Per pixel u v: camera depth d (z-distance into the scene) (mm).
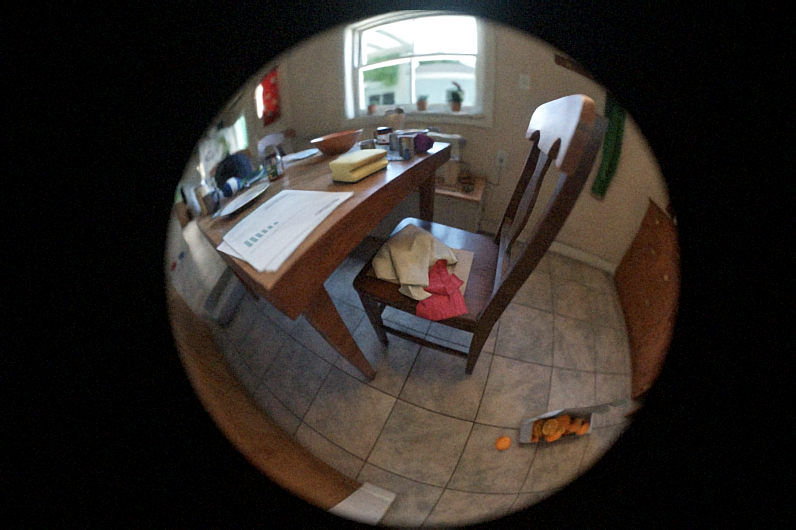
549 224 249
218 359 572
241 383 610
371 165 406
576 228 1183
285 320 960
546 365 780
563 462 375
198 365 305
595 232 1111
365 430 602
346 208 303
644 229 707
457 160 974
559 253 1379
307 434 538
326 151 649
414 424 636
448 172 1030
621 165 668
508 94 775
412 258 610
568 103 164
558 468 358
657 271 545
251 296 1063
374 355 860
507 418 625
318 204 316
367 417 647
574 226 1182
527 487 333
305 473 283
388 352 874
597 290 1090
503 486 373
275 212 315
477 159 1188
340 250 304
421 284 534
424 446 563
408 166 460
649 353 454
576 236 1223
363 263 1294
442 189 1042
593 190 895
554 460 404
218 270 1254
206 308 841
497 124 958
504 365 810
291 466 274
